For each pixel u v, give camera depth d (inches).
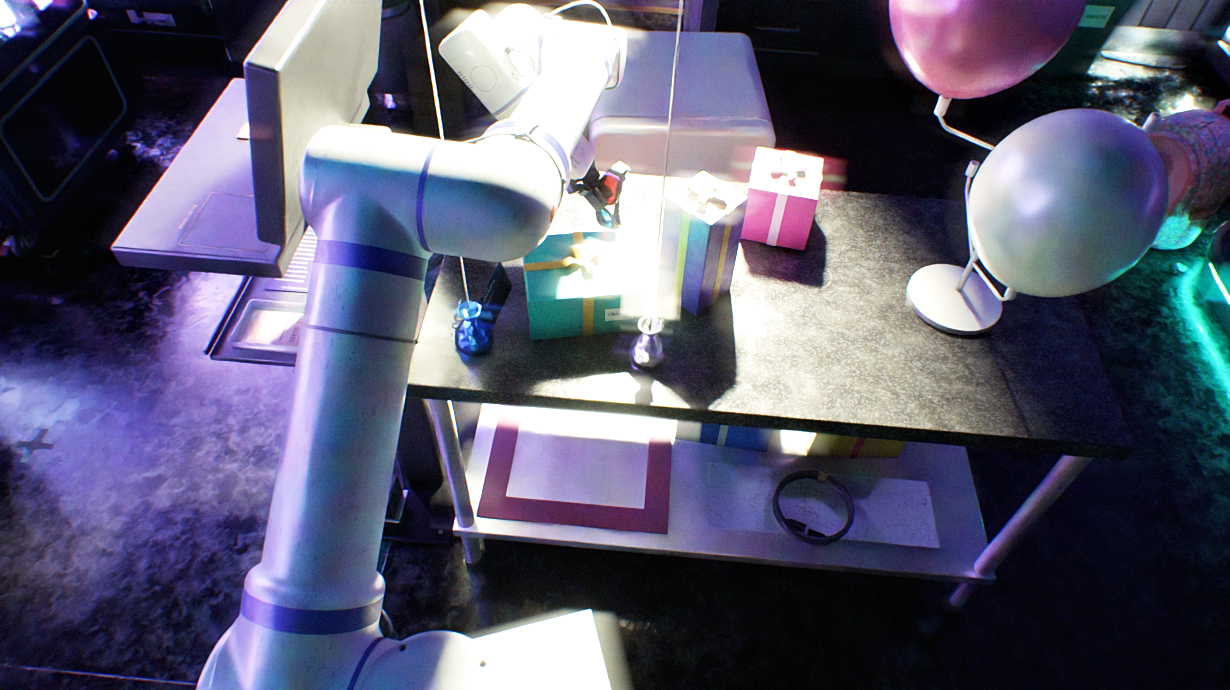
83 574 73.33
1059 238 41.20
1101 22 127.26
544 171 37.95
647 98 82.98
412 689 35.02
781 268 61.13
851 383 54.15
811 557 68.69
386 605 72.54
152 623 70.70
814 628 72.67
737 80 85.84
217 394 86.85
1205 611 75.14
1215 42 136.21
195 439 83.08
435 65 130.69
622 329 56.05
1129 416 89.63
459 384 52.84
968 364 55.63
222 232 50.00
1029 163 41.64
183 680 67.71
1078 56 132.04
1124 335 97.61
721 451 75.30
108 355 89.72
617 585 74.59
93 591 72.35
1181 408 90.65
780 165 61.07
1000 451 85.93
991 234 43.87
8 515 76.81
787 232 61.45
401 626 71.36
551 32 54.53
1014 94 131.67
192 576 73.60
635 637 71.52
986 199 43.80
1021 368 55.58
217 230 50.10
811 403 52.93
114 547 75.13
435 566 75.12
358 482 36.41
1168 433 88.32
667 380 53.72
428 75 128.71
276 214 45.29
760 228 61.80
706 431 74.24
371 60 56.90
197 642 69.79
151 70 125.58
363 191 36.17
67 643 69.31
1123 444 51.75
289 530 35.83
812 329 57.19
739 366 54.74
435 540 76.31
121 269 98.37
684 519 70.57
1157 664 71.74
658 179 67.56
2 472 79.76
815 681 69.64
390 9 113.49
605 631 71.77
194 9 112.95
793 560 68.46
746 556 68.55
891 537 70.17
